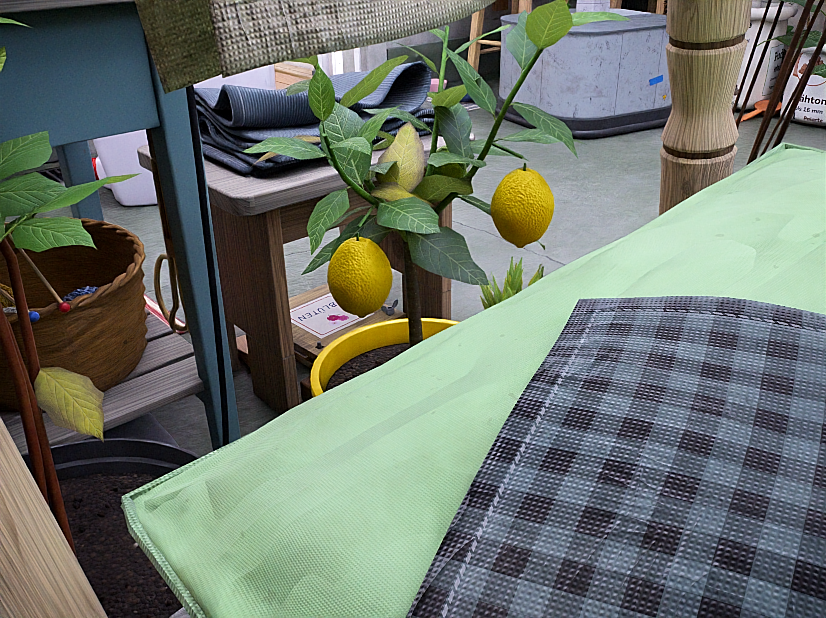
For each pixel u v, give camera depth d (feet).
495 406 0.752
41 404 1.586
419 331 2.461
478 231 5.306
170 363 2.781
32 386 1.656
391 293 4.481
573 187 6.088
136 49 2.073
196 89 3.196
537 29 1.811
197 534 0.794
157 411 3.469
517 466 0.643
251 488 0.783
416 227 1.856
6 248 1.558
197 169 2.112
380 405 0.821
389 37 0.748
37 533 0.653
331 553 0.671
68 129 2.030
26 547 0.637
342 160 2.012
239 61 0.645
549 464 0.636
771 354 0.706
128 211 5.797
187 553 0.782
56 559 0.677
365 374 0.980
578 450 0.640
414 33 0.774
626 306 0.819
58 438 2.374
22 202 1.415
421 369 0.859
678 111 1.439
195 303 2.458
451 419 0.757
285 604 0.676
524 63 1.945
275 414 3.430
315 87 1.754
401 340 2.883
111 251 2.946
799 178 1.106
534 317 0.898
